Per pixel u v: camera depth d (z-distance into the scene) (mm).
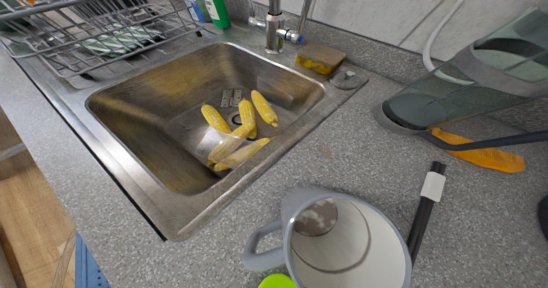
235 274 143
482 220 167
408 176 192
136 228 161
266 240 156
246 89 492
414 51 233
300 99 358
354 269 98
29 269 769
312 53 273
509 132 227
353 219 132
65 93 259
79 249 676
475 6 166
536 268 146
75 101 250
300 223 160
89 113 237
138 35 349
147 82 310
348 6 235
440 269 146
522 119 219
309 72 292
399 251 85
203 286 138
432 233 161
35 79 275
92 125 226
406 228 163
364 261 100
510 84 110
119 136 225
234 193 176
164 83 336
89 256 668
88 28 343
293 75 303
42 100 253
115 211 169
